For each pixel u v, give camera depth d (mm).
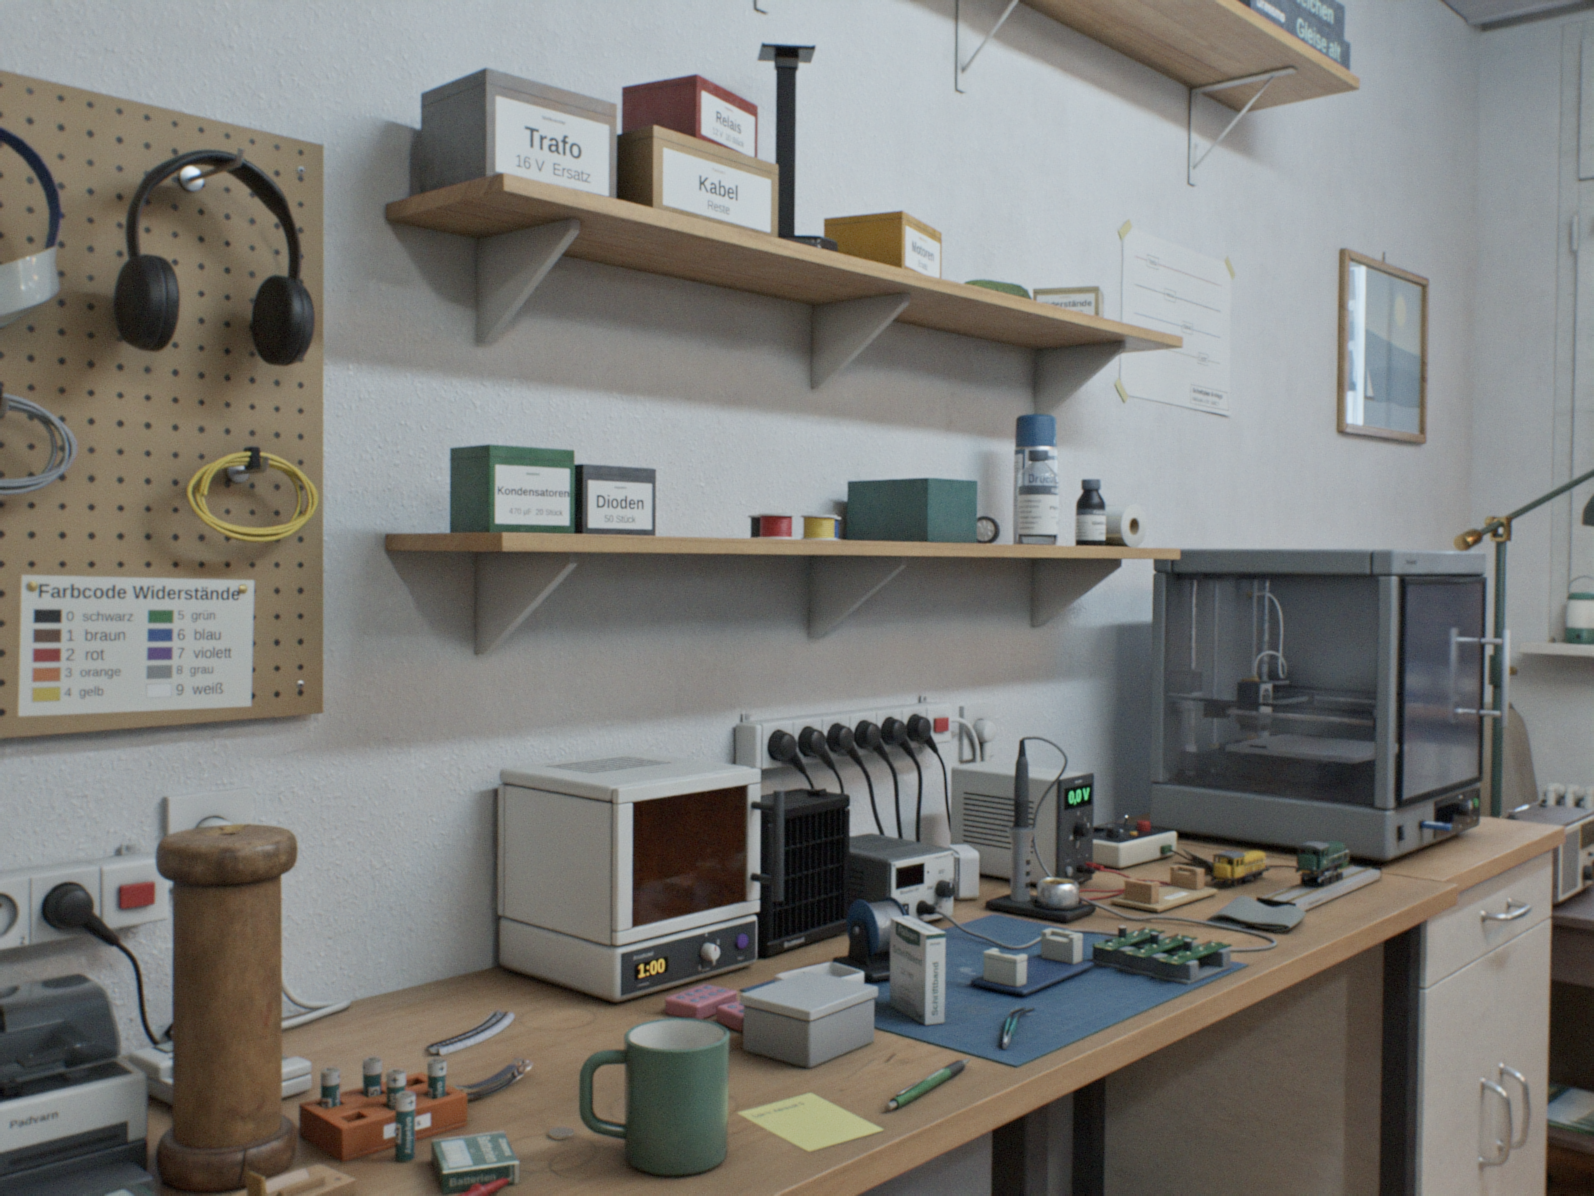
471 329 1638
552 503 1510
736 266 1778
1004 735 2424
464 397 1633
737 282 1881
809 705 2068
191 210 1381
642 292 1821
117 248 1332
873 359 2153
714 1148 1122
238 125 1413
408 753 1591
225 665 1415
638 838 1791
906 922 1516
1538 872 2598
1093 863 2118
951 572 2306
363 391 1541
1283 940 1826
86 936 1346
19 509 1276
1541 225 3943
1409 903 2031
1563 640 3925
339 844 1533
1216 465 2951
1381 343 3548
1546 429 3942
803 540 1748
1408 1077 2139
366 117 1536
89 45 1329
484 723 1663
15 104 1266
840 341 2015
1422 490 3790
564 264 1731
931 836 2284
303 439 1470
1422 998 2204
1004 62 2379
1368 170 3482
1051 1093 1357
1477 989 2372
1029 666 2473
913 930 1492
